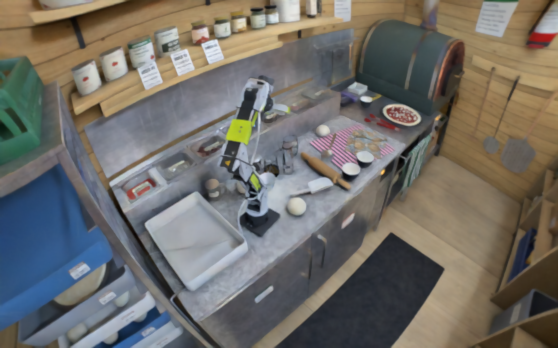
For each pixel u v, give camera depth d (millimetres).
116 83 867
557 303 1166
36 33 708
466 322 1541
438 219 2286
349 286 1914
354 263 2056
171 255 1129
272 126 1528
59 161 411
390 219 2339
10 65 639
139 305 802
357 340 1606
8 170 353
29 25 688
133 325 936
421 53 1757
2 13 642
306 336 1664
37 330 597
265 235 1197
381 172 1509
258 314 1297
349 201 1366
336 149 1609
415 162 1836
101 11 819
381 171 1512
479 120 2351
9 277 503
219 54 1055
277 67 1662
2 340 571
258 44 1163
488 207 2316
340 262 1817
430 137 1857
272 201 1340
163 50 991
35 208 690
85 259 581
